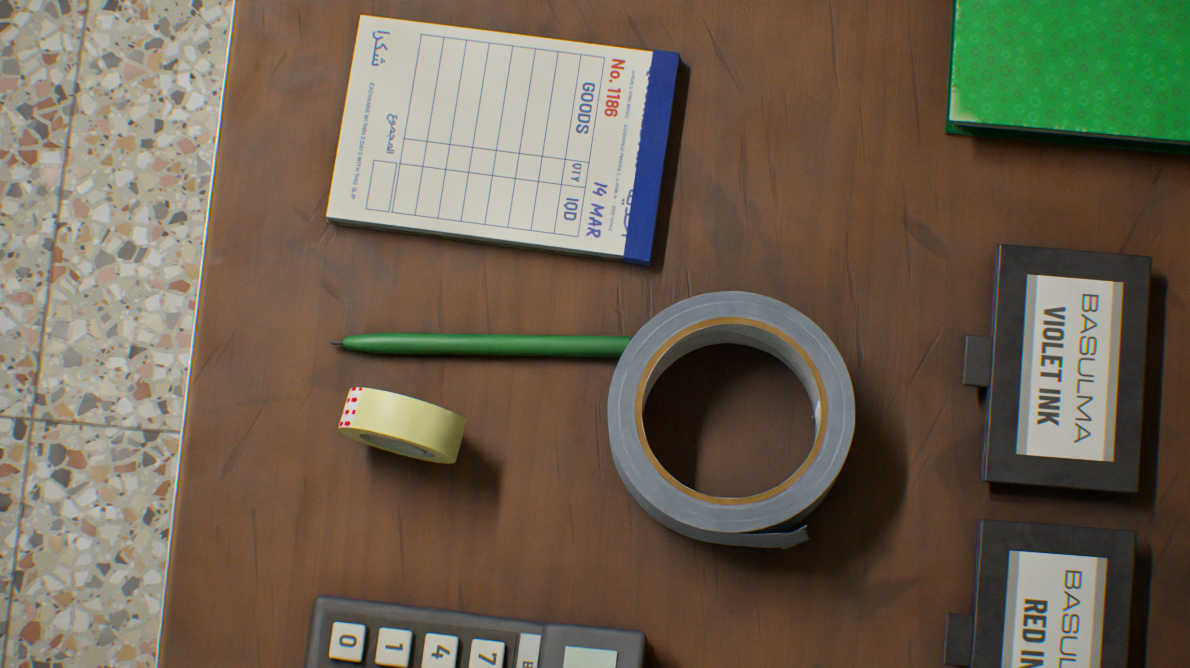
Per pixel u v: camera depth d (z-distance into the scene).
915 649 1.336
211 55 2.212
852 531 1.347
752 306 1.323
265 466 1.358
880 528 1.347
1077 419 1.341
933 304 1.368
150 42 2.215
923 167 1.381
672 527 1.338
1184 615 1.336
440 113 1.380
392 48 1.387
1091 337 1.348
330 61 1.397
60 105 2.207
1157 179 1.378
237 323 1.372
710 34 1.396
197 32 2.216
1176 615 1.336
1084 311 1.351
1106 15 1.370
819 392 1.315
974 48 1.368
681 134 1.387
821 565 1.344
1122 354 1.347
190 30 2.217
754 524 1.303
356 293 1.374
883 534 1.347
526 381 1.364
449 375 1.365
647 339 1.321
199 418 1.363
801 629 1.338
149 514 2.143
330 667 1.321
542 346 1.357
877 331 1.366
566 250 1.371
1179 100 1.361
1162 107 1.361
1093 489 1.335
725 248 1.375
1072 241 1.373
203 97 2.206
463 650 1.322
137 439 2.154
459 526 1.351
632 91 1.380
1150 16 1.370
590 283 1.373
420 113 1.380
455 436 1.321
